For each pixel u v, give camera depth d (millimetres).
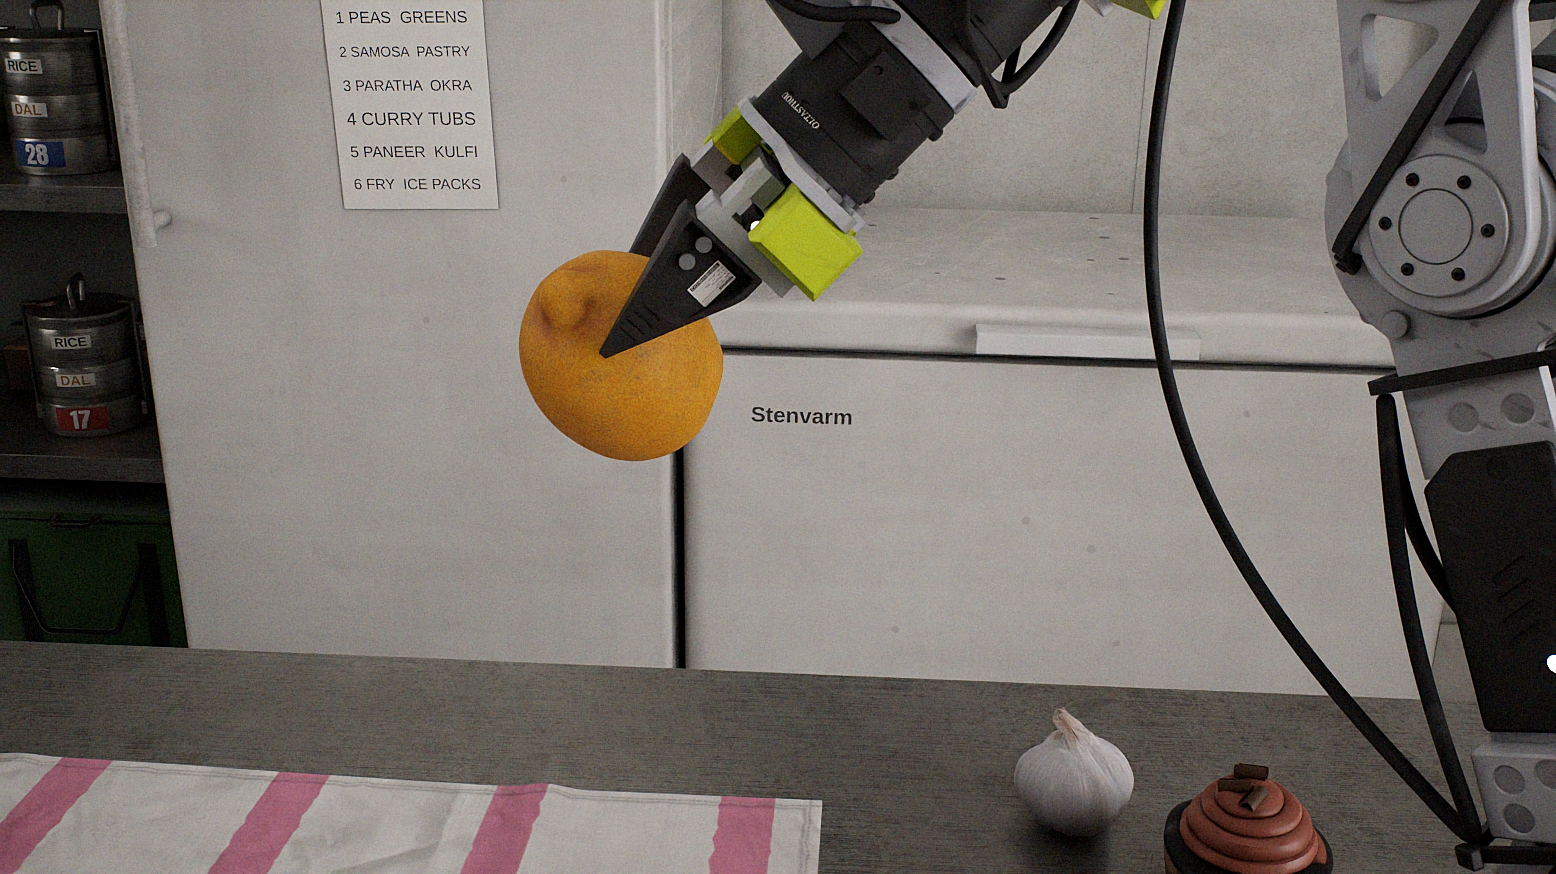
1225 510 1751
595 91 1604
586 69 1596
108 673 787
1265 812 585
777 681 789
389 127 1628
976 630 1824
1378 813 686
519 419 1739
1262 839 581
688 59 1802
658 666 1841
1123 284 1781
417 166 1641
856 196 546
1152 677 1832
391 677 787
